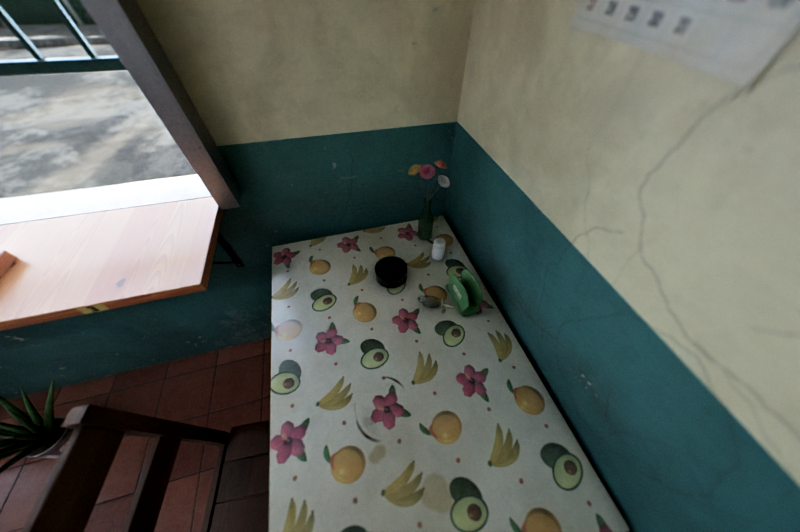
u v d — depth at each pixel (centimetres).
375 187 99.9
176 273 65.7
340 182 94.3
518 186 66.3
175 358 146.6
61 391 136.2
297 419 64.3
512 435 63.3
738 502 36.2
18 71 60.2
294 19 60.5
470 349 76.4
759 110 27.3
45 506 44.7
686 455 41.4
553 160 54.1
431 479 57.7
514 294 78.4
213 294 118.2
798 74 24.7
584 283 53.2
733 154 29.7
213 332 138.6
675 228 36.5
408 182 102.3
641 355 45.0
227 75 64.5
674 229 36.6
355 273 92.7
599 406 56.2
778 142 26.6
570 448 61.9
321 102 74.3
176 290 63.4
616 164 42.2
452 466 59.3
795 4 23.8
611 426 54.3
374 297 86.7
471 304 85.1
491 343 77.7
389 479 57.6
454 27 69.9
